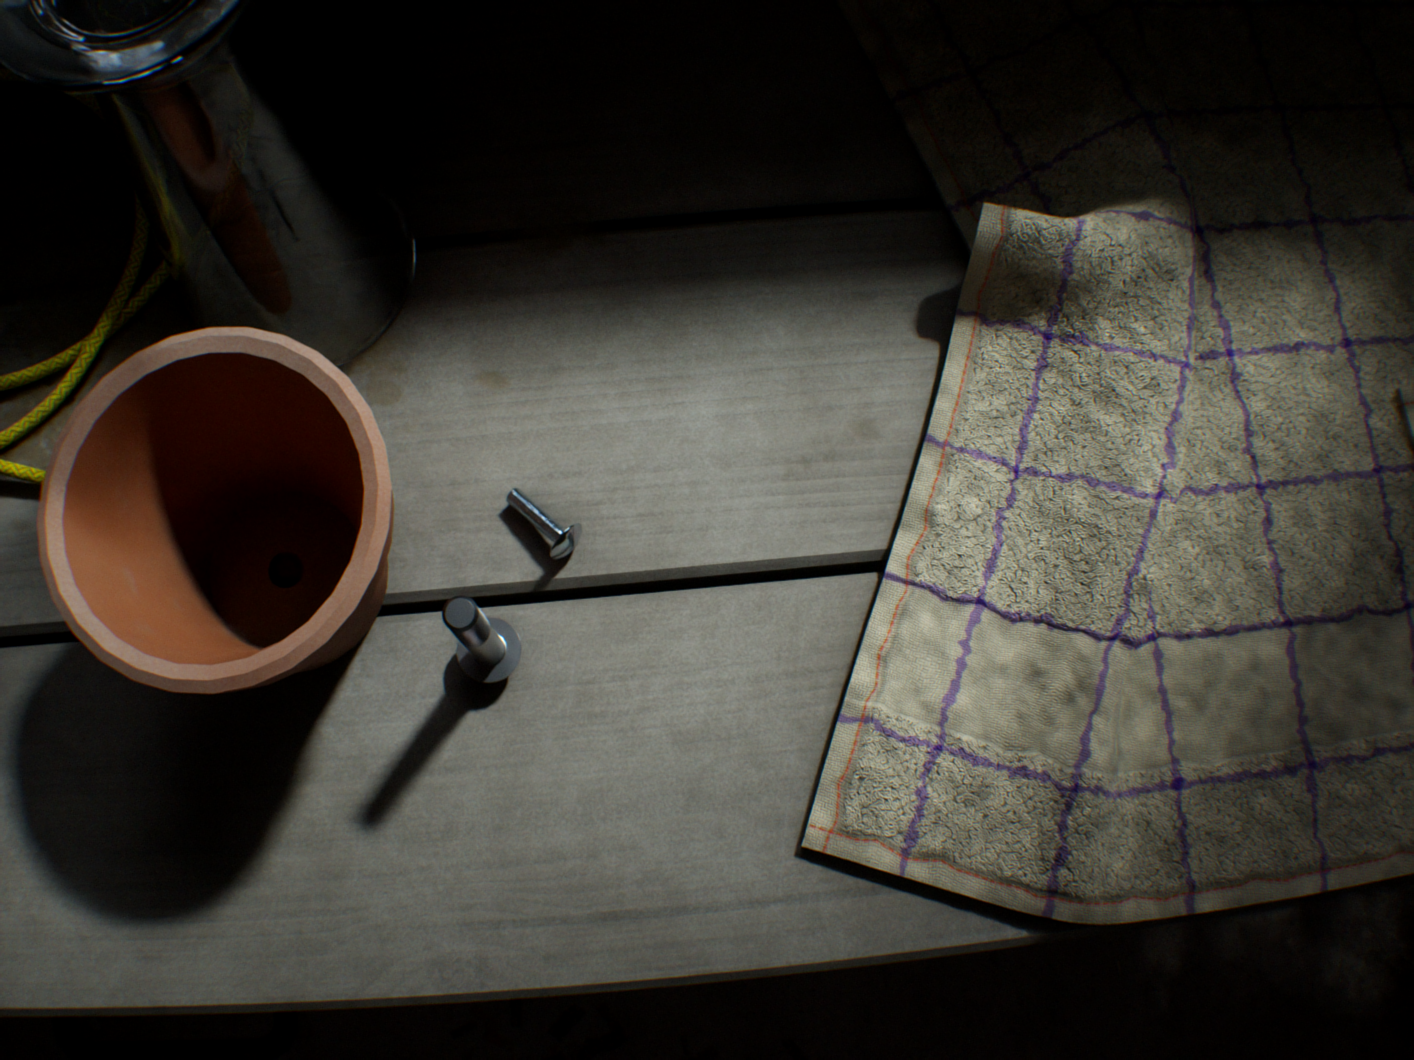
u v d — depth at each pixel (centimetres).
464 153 49.1
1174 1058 124.9
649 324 47.7
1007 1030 125.7
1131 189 47.0
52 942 42.6
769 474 46.5
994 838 43.2
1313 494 45.9
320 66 47.5
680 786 44.0
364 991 42.4
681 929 43.0
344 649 43.7
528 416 46.9
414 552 45.8
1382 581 45.2
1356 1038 125.1
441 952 42.8
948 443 46.2
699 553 45.9
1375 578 45.3
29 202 48.7
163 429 39.8
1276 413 46.6
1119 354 45.5
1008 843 43.1
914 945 42.9
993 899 42.7
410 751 44.2
